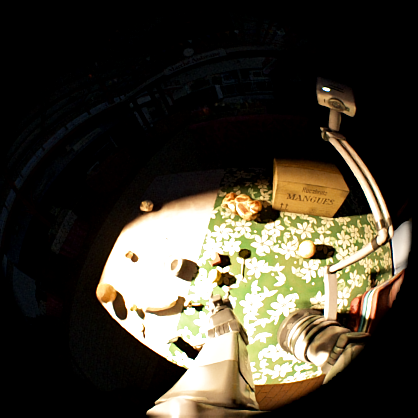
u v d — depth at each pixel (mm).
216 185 882
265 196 694
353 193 448
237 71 9211
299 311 285
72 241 2217
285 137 1644
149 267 657
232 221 671
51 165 3511
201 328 396
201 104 8772
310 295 327
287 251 481
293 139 1605
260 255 518
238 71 9172
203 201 828
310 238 465
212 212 749
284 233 533
